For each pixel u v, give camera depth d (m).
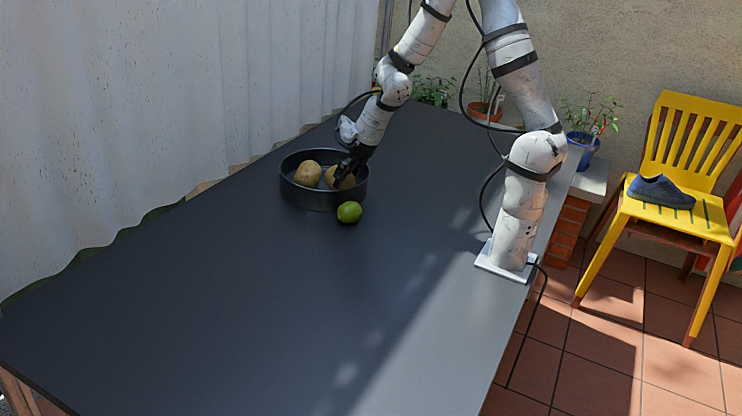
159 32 1.079
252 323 0.977
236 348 0.922
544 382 1.859
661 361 1.998
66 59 0.908
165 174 1.241
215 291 1.041
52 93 0.921
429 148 1.717
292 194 1.332
